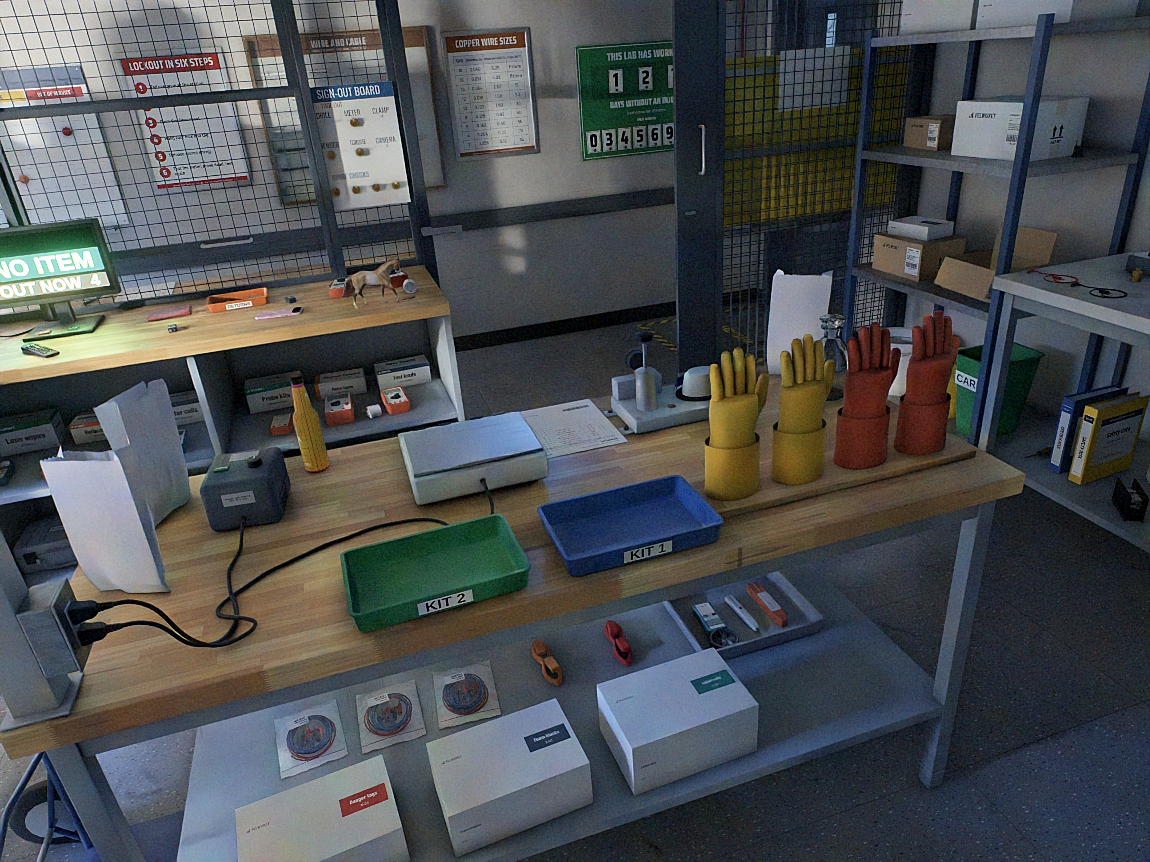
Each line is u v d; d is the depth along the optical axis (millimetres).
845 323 3843
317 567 1417
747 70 3490
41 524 3008
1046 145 2852
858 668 1946
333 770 1774
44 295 2770
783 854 1812
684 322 3823
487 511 1554
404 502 1610
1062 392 3413
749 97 3557
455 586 1331
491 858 1549
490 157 4778
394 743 1833
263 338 2642
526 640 2128
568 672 2005
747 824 1888
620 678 1778
